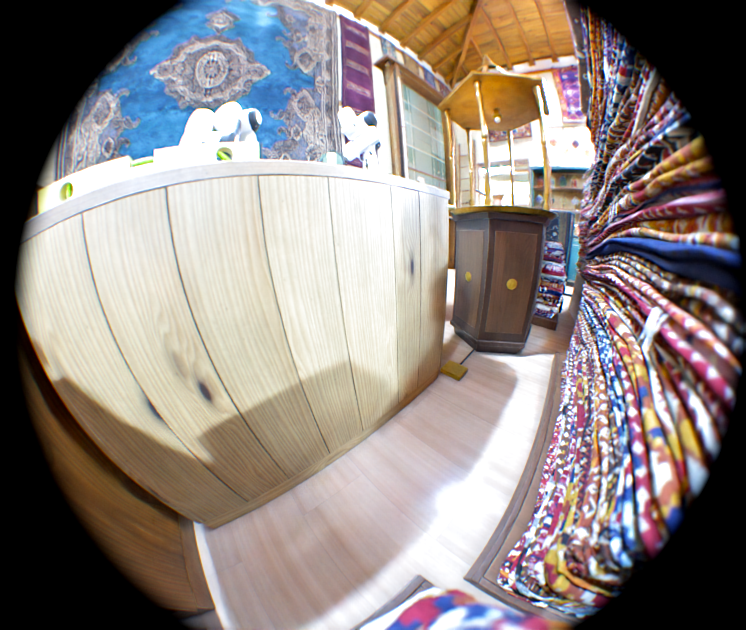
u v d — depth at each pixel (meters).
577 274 1.403
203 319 0.254
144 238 0.160
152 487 0.172
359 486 0.495
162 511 0.193
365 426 0.628
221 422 0.297
